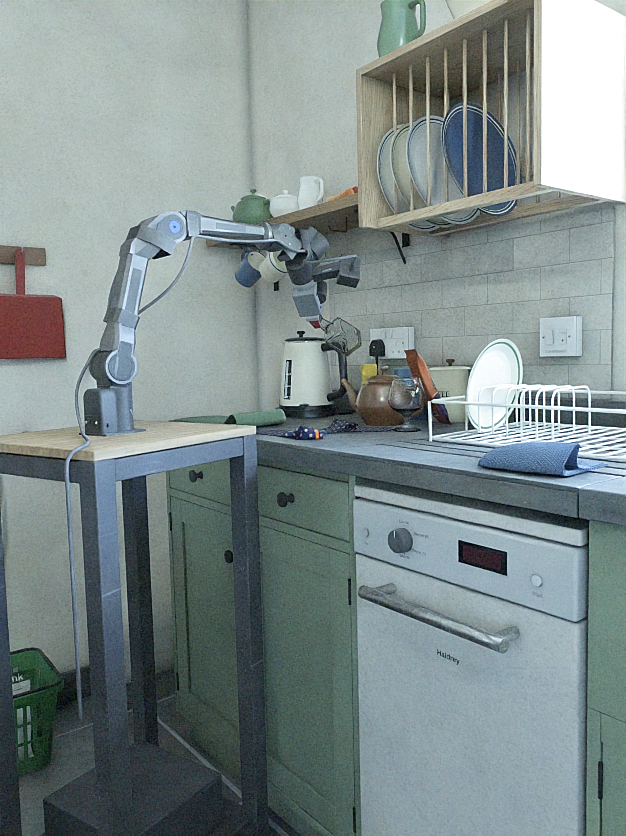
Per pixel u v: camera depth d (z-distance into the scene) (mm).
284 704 1533
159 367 2362
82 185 2172
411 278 1936
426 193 1585
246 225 1443
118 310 1282
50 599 2185
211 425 1401
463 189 1470
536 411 1281
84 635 2258
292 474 1430
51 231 2123
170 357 2385
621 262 1465
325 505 1349
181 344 2407
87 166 2178
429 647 1136
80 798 1341
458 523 1065
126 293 1285
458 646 1086
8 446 1177
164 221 1307
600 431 1359
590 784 933
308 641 1443
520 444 1022
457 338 1822
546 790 975
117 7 2206
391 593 1188
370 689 1263
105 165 2212
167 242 1312
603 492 860
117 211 2244
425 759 1163
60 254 2143
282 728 1547
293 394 1947
